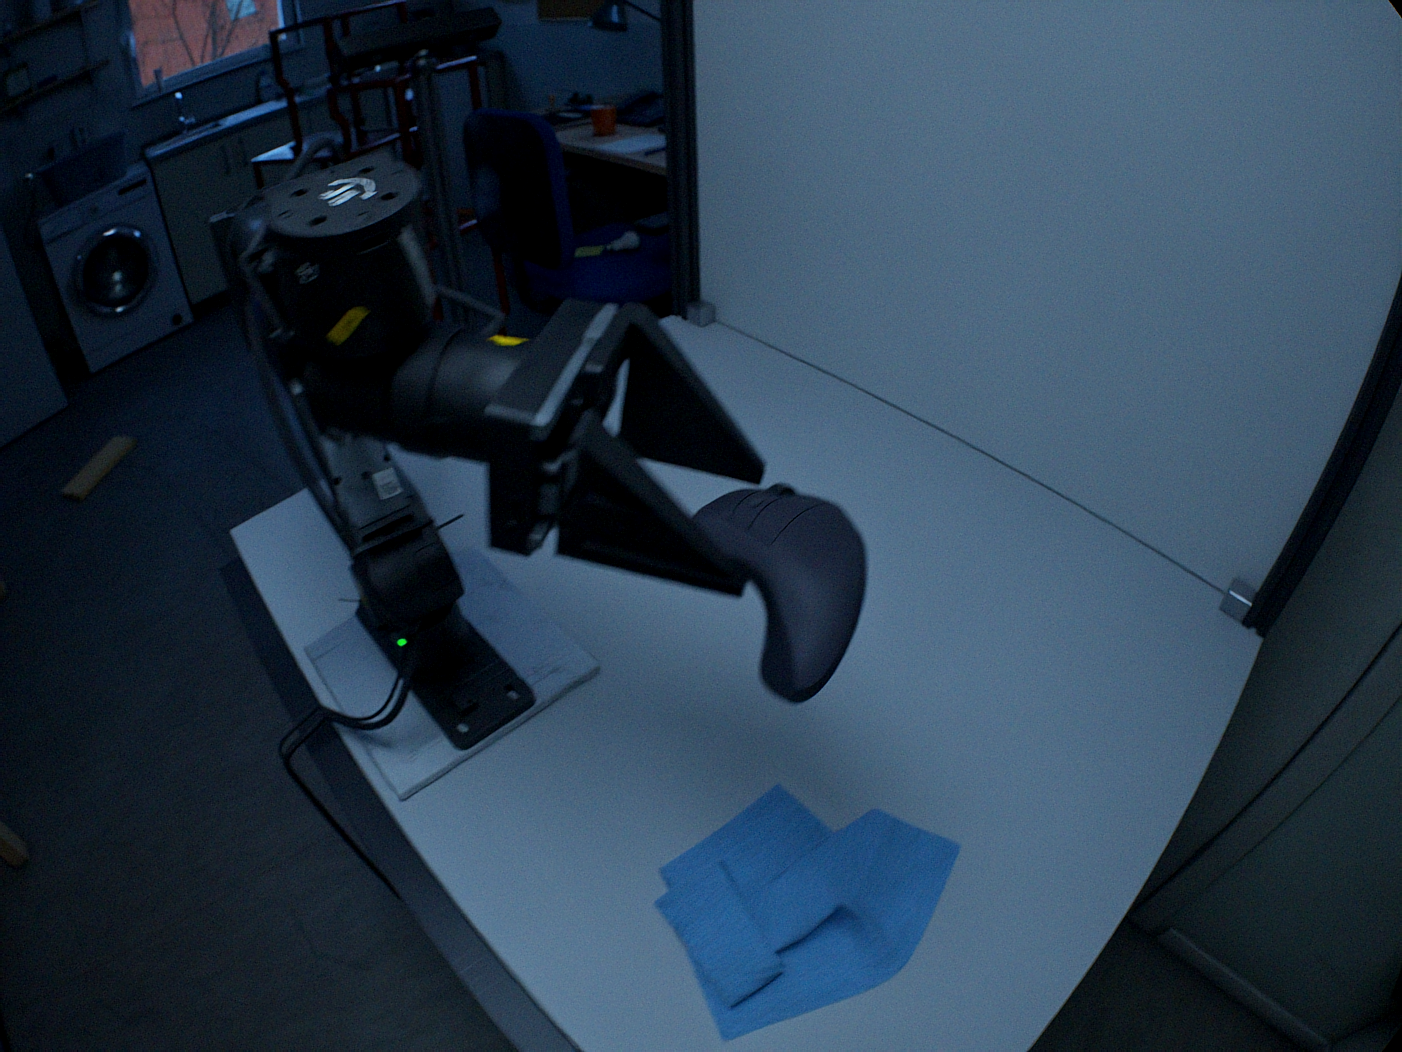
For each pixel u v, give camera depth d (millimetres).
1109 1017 940
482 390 297
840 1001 401
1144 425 637
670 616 650
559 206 1611
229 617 1692
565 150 2130
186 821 1257
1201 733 521
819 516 338
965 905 443
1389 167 334
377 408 303
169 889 1134
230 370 2685
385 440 319
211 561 1847
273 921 1119
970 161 643
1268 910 811
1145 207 532
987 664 596
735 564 312
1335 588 622
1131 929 1058
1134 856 450
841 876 460
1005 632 620
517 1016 399
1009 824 485
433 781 529
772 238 894
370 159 268
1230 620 608
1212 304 526
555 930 444
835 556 320
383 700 575
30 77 2153
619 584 679
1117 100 497
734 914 434
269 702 1502
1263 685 745
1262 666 739
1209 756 503
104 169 2473
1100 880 441
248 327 497
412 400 297
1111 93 497
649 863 482
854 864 465
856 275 827
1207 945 940
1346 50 312
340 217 239
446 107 3387
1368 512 559
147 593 1754
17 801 1218
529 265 2014
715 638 630
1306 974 762
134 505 2053
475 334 314
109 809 1250
